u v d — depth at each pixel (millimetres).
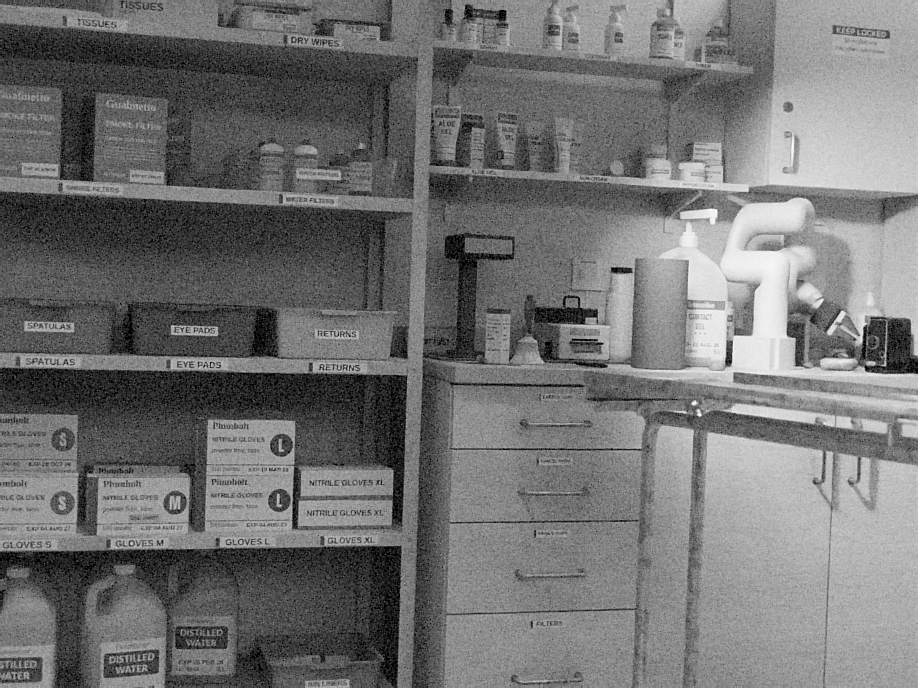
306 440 3517
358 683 3108
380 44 3036
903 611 3320
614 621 3120
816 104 3571
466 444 3009
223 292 3445
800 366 3578
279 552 3511
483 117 3520
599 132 3692
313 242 3500
